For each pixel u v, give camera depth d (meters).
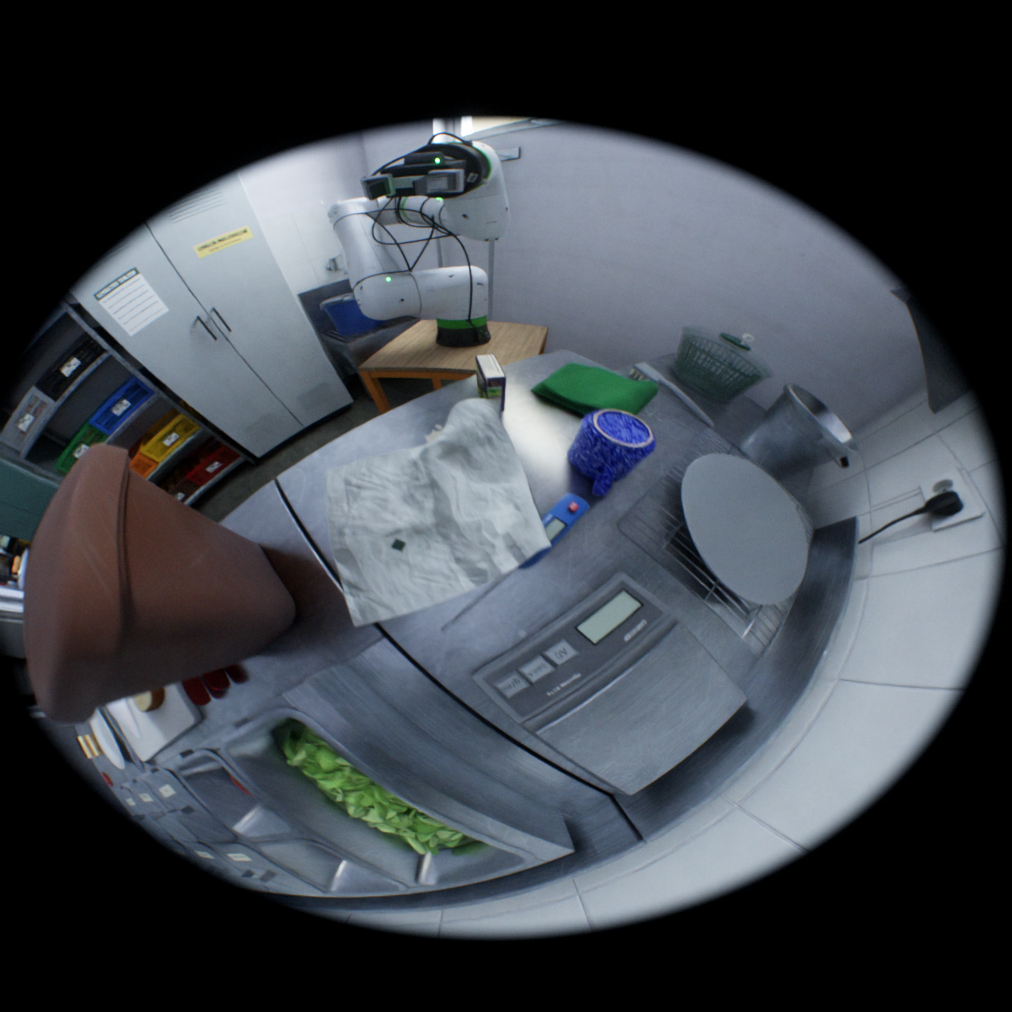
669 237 0.224
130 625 0.052
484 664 0.221
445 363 0.513
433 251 0.676
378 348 1.203
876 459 0.199
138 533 0.082
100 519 0.051
